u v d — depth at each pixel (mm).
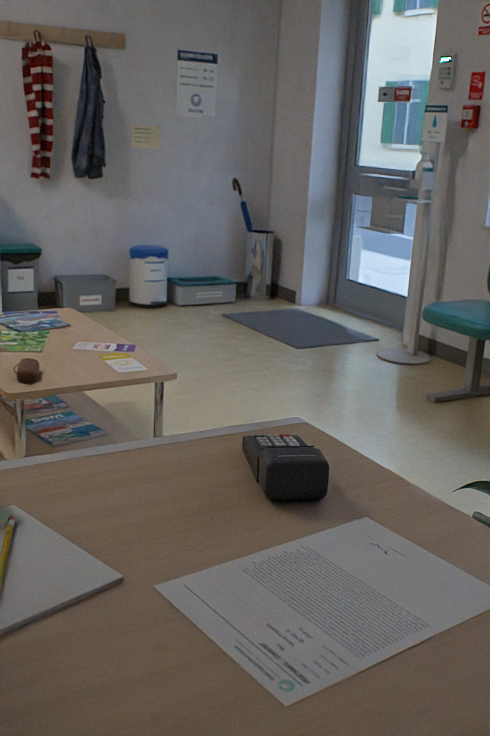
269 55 5702
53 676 677
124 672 687
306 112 5507
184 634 743
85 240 5404
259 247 5799
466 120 4212
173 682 678
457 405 3811
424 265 4446
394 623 775
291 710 653
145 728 625
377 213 5355
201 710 647
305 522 968
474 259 4317
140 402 3626
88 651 712
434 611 798
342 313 5616
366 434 3384
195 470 1097
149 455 1138
